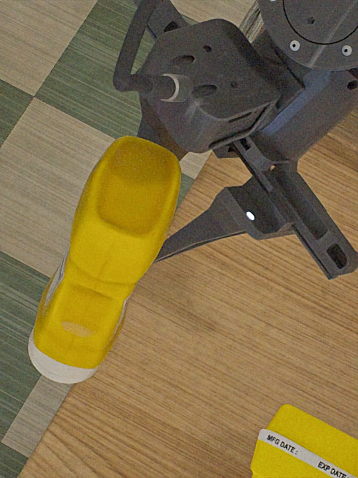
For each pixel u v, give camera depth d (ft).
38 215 5.627
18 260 5.550
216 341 2.419
